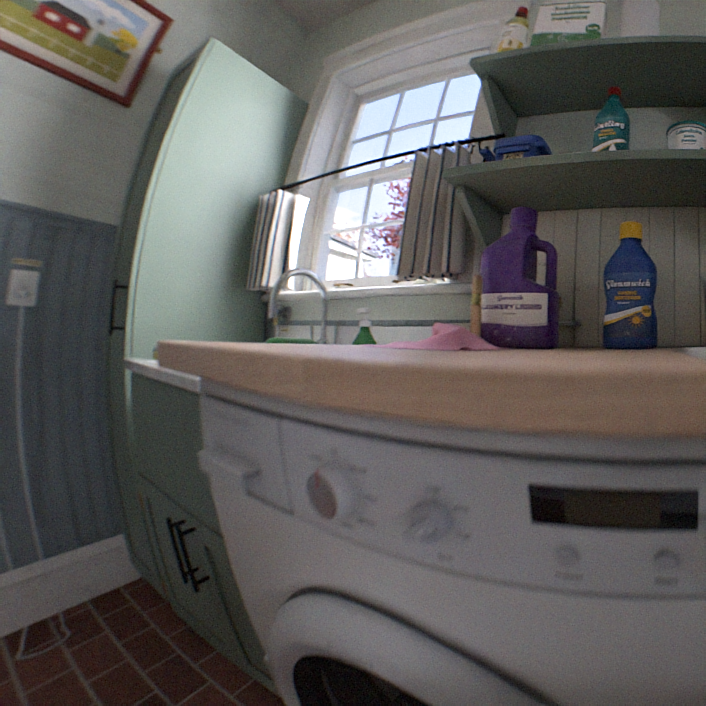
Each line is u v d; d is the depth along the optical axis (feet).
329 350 0.861
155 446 0.991
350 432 0.731
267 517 0.691
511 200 2.738
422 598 0.687
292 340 1.528
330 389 0.546
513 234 2.105
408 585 0.689
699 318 2.963
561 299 2.974
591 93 2.881
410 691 0.510
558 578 0.689
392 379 0.549
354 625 0.575
